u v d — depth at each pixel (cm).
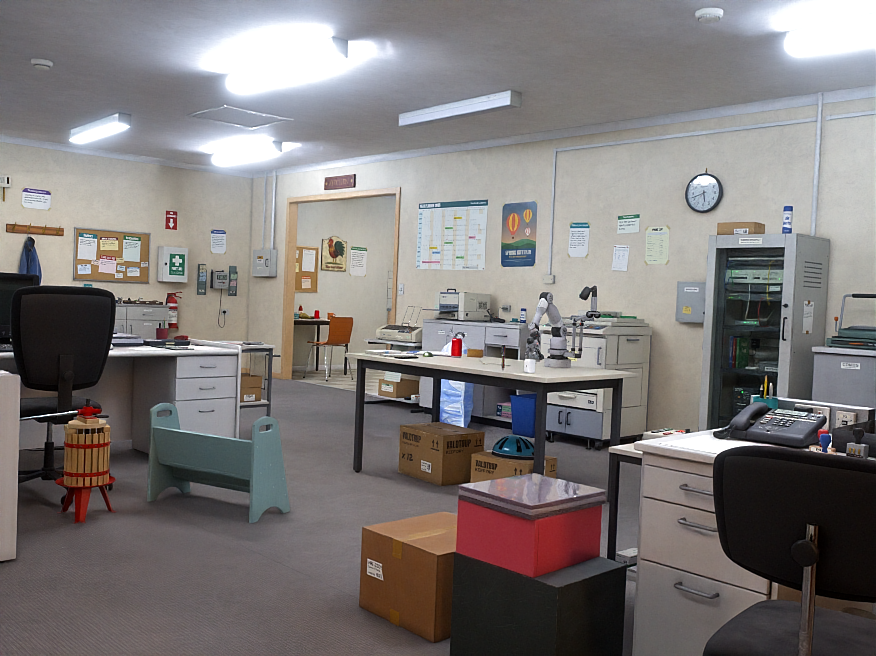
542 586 235.1
